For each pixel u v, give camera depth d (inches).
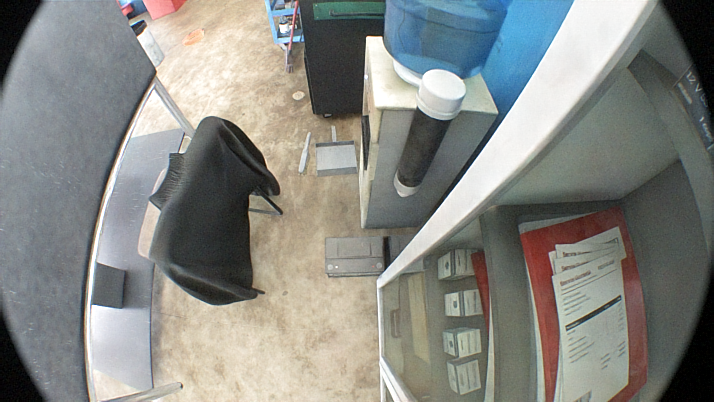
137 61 33.40
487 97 23.30
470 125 24.49
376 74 24.14
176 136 56.49
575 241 9.86
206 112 71.37
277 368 44.60
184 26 99.48
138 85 35.07
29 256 13.62
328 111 63.61
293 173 62.21
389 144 27.78
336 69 51.21
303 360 45.51
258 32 89.46
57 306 16.70
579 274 9.01
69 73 18.55
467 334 16.89
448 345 18.48
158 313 47.58
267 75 77.14
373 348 46.64
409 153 24.58
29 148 13.92
